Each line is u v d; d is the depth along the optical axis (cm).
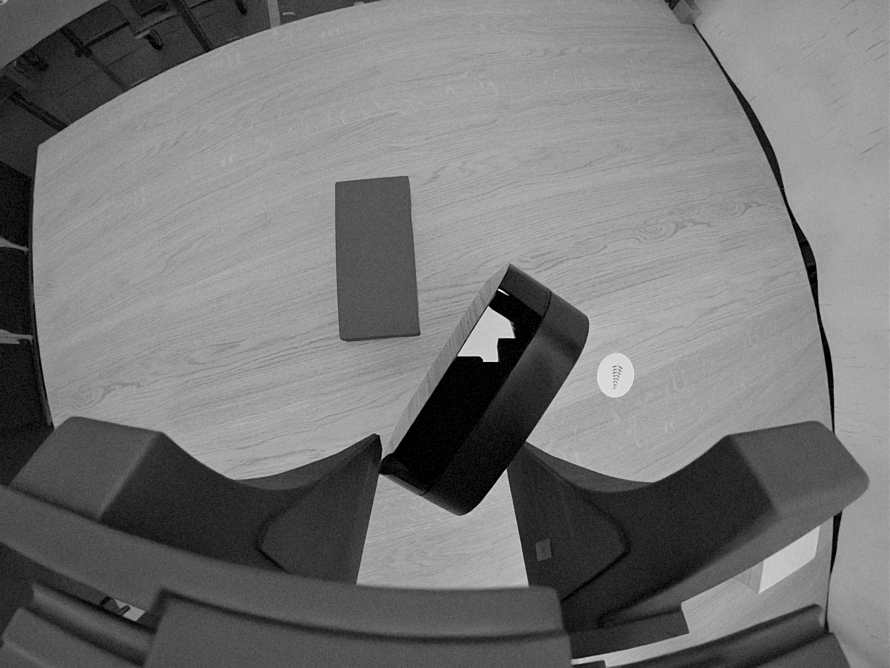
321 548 7.0
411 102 29.4
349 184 26.3
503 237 29.2
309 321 27.7
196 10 115.5
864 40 16.2
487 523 27.8
